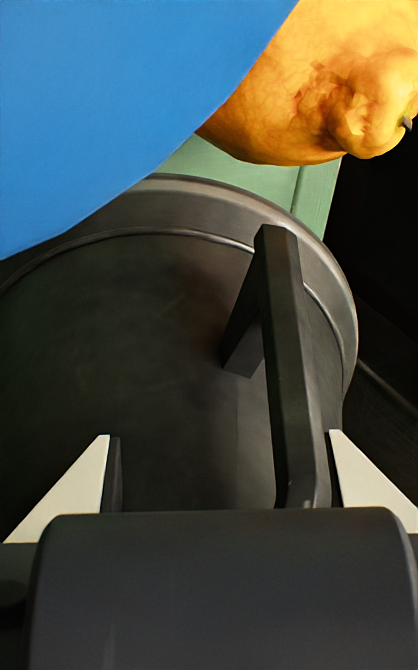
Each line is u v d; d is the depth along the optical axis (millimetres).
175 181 302
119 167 128
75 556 122
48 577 119
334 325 313
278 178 390
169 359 266
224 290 285
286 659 112
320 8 286
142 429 252
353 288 704
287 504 210
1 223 123
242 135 304
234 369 267
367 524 127
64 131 119
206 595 117
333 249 743
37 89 114
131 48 118
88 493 218
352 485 218
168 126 128
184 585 118
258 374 272
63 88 115
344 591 117
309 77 290
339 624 114
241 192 306
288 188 394
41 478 251
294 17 285
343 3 287
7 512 252
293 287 253
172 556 122
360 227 566
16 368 279
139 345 269
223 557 121
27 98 114
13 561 159
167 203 298
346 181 838
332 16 286
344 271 720
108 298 280
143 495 240
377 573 119
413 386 509
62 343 275
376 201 555
